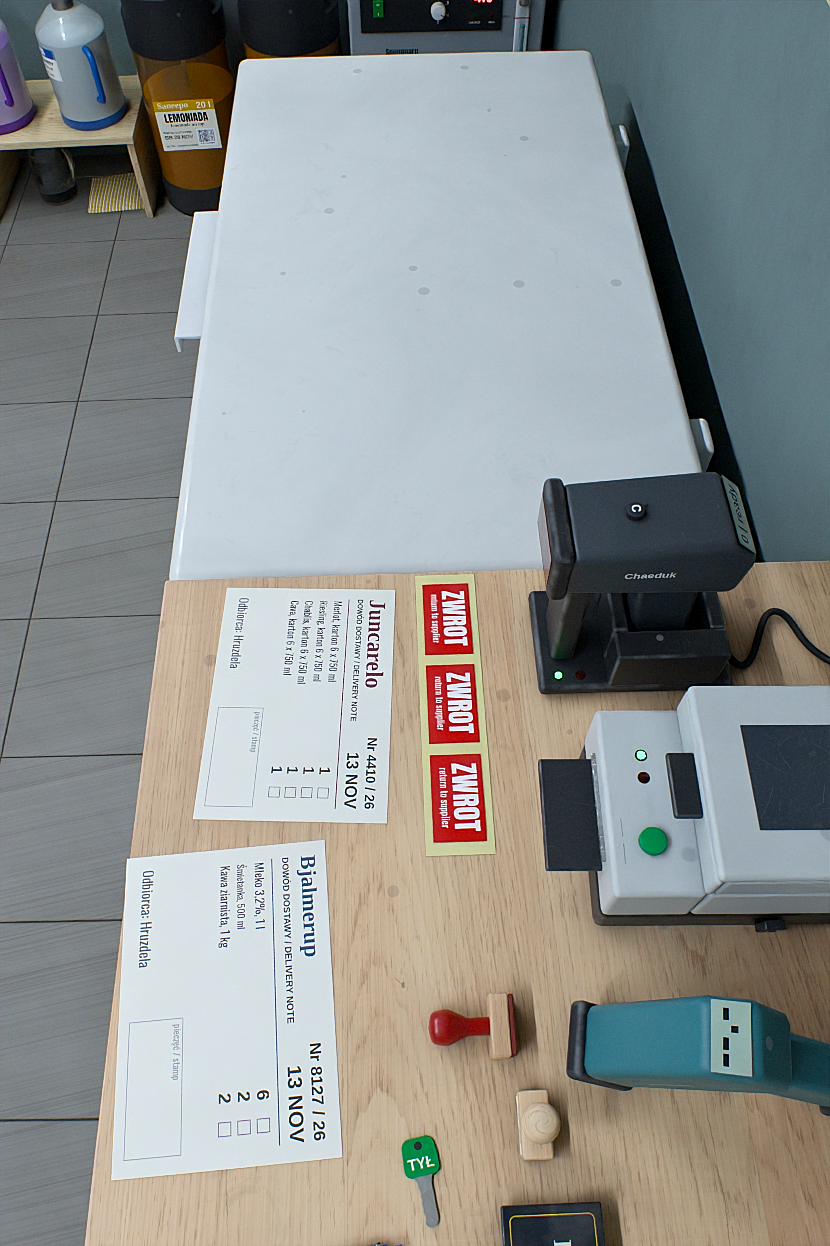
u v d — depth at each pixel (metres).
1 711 1.734
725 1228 0.551
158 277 2.383
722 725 0.586
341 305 1.062
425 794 0.699
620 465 0.932
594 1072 0.557
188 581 0.804
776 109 0.890
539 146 1.226
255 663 0.760
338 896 0.660
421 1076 0.598
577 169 1.197
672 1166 0.569
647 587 0.628
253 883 0.665
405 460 0.938
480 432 0.957
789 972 0.629
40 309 2.326
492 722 0.731
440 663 0.758
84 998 1.466
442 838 0.681
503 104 1.280
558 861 0.608
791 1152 0.572
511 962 0.635
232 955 0.639
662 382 0.993
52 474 2.038
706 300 1.120
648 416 0.967
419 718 0.733
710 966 0.632
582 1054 0.569
